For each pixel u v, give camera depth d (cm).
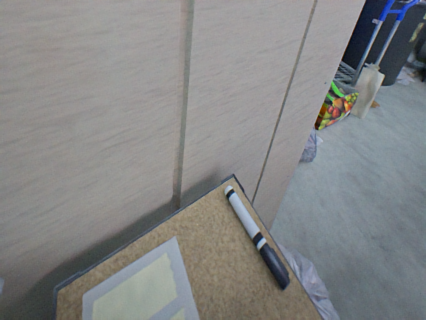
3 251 25.3
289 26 37.1
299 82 47.7
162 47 25.3
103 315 26.3
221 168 45.2
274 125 50.2
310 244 93.3
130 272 29.7
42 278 30.5
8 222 24.1
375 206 107.0
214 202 37.9
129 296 27.7
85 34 20.2
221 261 31.1
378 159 129.5
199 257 31.4
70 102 22.2
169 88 28.5
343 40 50.8
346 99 149.9
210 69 31.1
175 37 25.7
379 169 124.0
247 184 56.2
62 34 19.2
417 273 86.1
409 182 117.9
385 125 152.9
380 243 94.2
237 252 32.0
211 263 30.9
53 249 29.4
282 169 65.8
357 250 91.9
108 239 34.8
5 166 21.3
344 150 134.4
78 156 25.4
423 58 219.1
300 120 57.1
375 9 178.6
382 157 130.8
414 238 96.0
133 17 22.0
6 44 17.4
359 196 110.9
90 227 31.4
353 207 106.4
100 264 30.5
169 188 38.0
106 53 22.1
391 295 80.6
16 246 26.0
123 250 31.9
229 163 46.1
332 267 87.0
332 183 116.4
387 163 127.4
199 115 34.1
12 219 24.2
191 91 30.9
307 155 121.2
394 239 95.5
